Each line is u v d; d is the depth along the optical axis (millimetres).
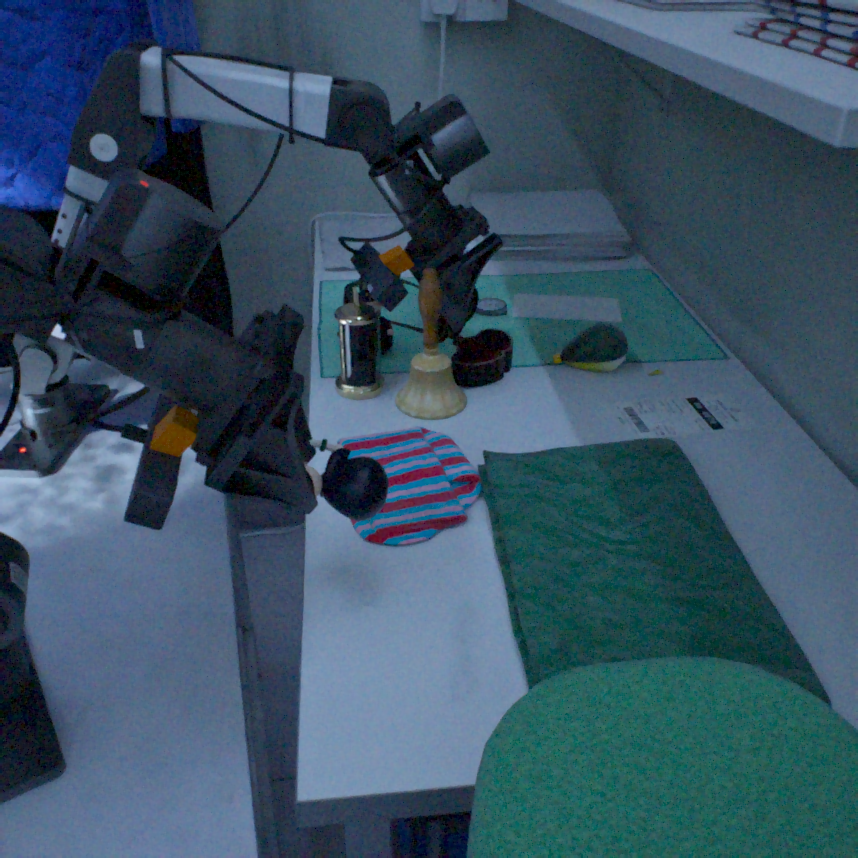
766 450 858
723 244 1114
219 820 572
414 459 809
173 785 595
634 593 649
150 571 789
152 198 487
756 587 649
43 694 652
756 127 1007
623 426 896
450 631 641
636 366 1017
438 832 738
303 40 1385
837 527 750
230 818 573
